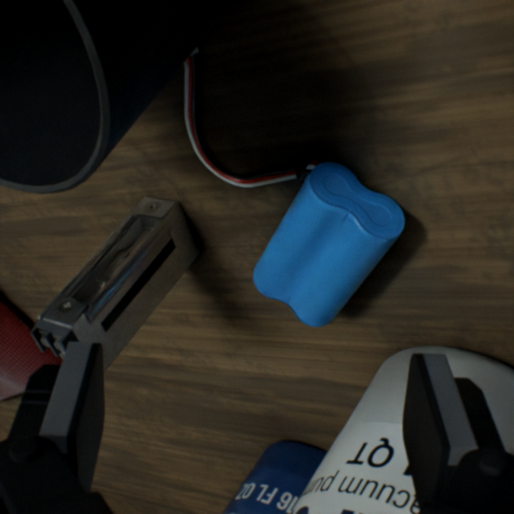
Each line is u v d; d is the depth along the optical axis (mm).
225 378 491
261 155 360
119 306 390
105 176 423
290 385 462
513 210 312
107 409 600
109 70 236
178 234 409
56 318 371
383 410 363
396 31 288
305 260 359
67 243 482
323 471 358
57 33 331
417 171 324
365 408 374
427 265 353
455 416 182
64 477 159
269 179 363
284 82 328
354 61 305
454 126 302
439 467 175
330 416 463
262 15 312
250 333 449
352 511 329
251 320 441
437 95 297
